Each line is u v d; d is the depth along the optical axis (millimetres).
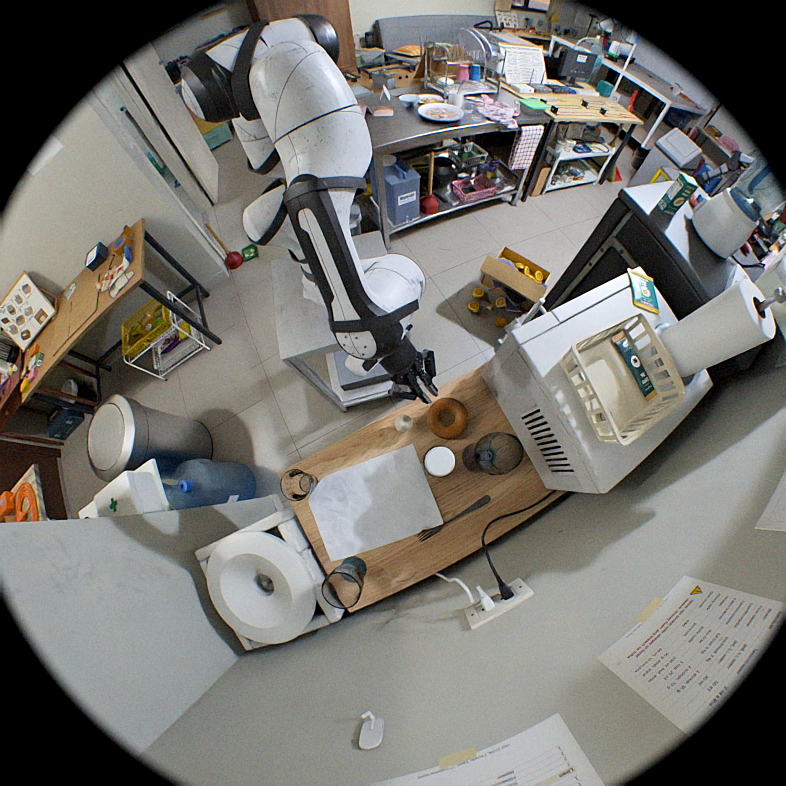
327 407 1635
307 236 289
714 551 213
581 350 483
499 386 668
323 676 421
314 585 613
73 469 1590
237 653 623
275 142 248
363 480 705
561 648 257
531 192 1933
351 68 2095
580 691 180
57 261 879
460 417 700
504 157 2104
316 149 234
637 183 1889
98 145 608
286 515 670
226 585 595
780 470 201
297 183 249
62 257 889
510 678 253
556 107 1137
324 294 344
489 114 1144
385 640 489
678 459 473
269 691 404
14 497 403
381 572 656
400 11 1728
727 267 462
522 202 1955
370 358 399
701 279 450
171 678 382
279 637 561
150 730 244
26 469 1205
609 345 487
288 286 867
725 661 99
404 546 669
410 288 402
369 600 640
